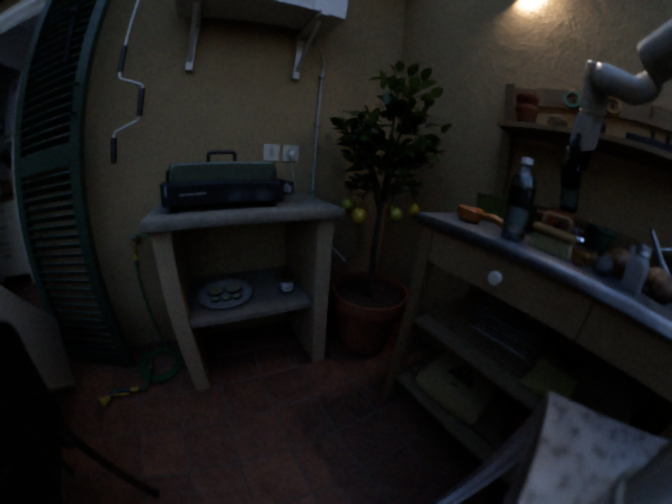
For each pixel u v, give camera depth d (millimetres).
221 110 903
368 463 682
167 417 699
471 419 636
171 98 764
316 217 850
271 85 966
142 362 905
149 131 768
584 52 408
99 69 509
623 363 235
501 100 797
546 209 680
